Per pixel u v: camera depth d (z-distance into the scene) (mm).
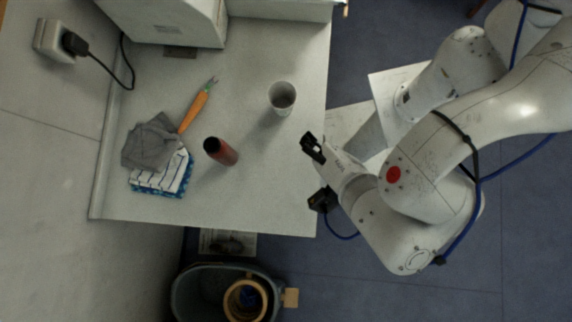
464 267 1607
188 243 1652
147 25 841
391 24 1804
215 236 1652
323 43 945
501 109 306
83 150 810
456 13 1806
